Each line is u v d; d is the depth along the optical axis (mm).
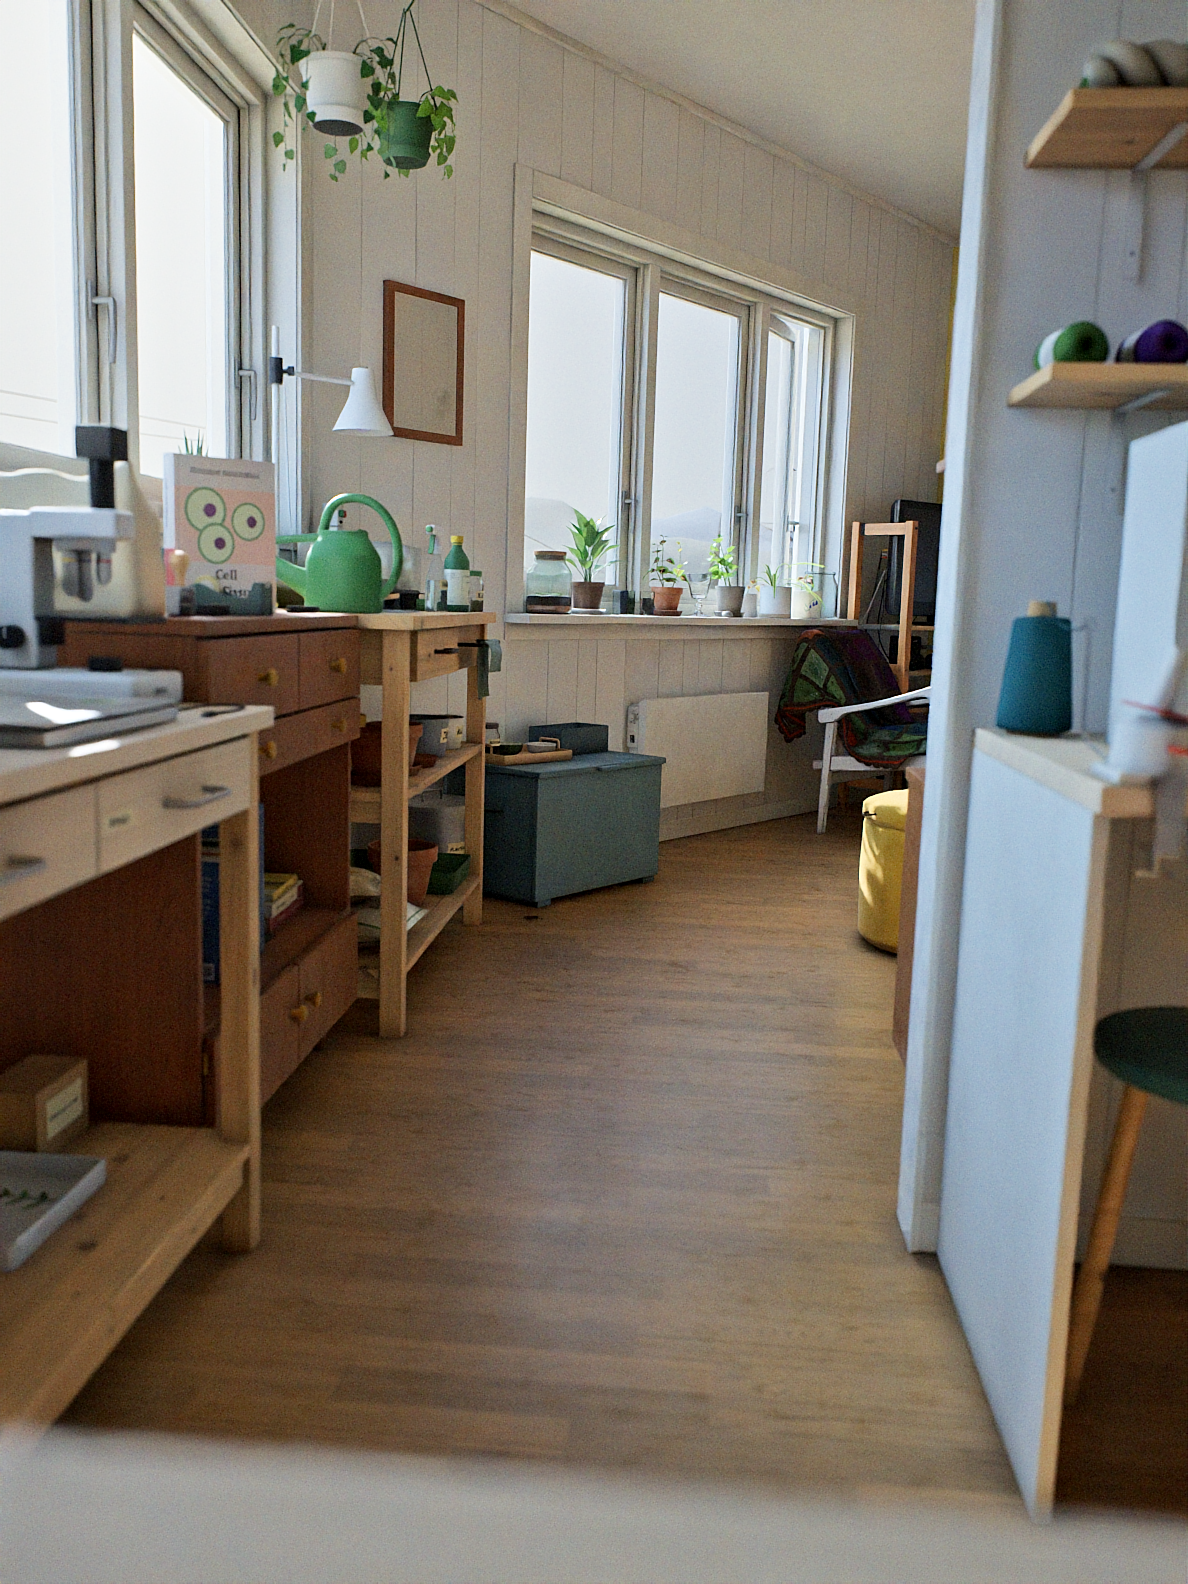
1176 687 1211
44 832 1169
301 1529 216
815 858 4759
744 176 4952
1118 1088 1819
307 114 2556
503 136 3996
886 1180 2097
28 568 1612
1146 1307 1735
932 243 6127
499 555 4183
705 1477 1371
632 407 4801
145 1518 218
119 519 1602
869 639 5589
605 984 3120
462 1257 1812
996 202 1679
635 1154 2167
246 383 3372
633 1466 1385
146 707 1431
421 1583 205
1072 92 1455
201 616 1918
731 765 5152
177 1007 1838
